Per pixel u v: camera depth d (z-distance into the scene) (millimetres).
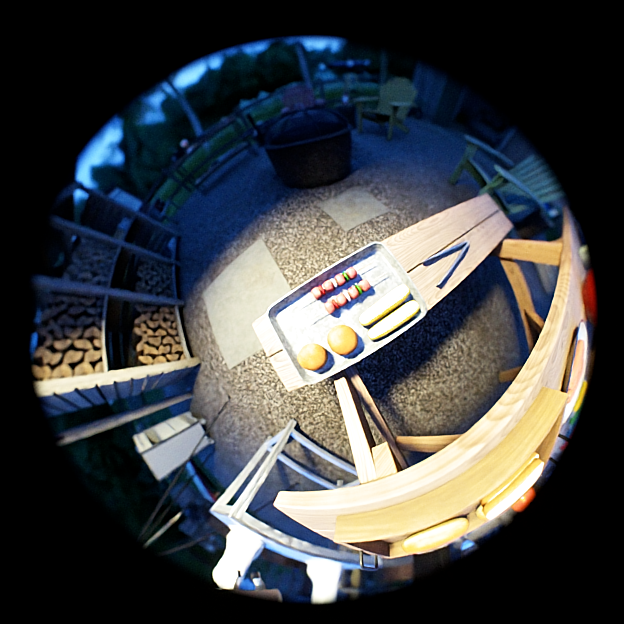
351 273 363
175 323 1049
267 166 1127
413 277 353
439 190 639
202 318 1124
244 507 174
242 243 1054
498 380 452
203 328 1114
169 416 1437
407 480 78
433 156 597
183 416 1065
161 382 801
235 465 1004
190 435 828
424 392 669
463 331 617
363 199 819
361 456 175
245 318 982
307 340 416
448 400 605
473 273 592
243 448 970
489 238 243
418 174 687
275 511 845
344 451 760
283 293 919
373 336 343
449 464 60
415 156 672
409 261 356
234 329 1003
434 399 641
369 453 172
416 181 700
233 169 1353
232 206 1167
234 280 1032
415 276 351
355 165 850
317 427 822
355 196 835
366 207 813
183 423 888
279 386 901
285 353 396
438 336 674
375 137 792
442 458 74
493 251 310
